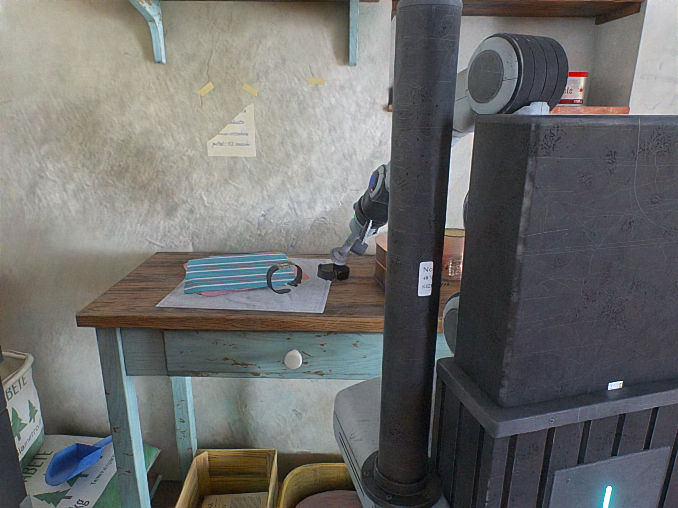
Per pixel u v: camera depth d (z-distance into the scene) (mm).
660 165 393
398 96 393
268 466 1446
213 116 1214
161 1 1137
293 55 1169
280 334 940
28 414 1278
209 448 1509
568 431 432
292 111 1208
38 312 1380
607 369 444
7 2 1144
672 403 457
